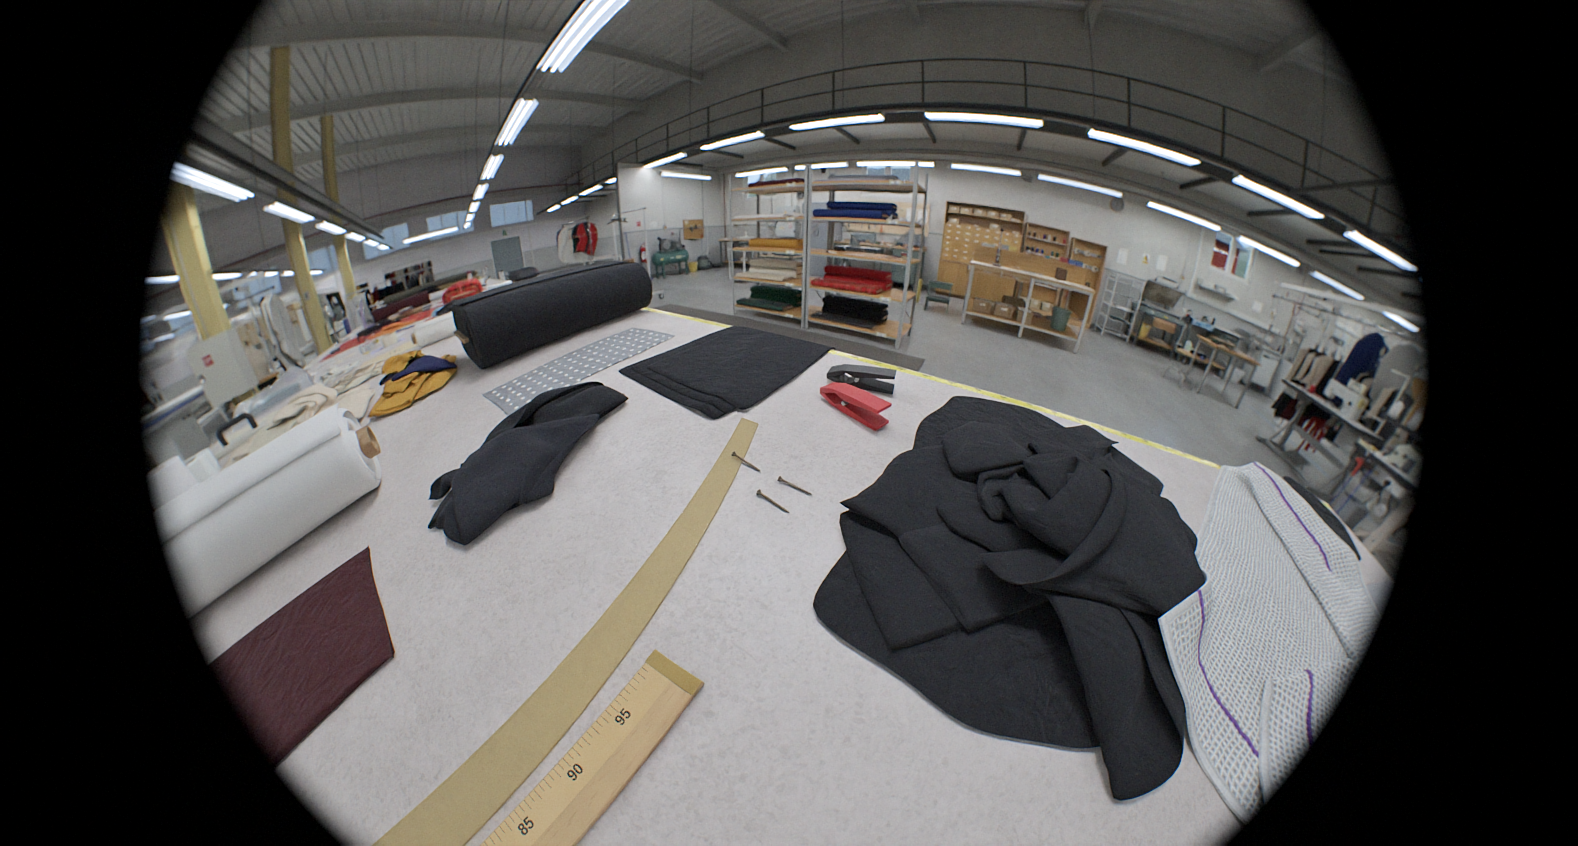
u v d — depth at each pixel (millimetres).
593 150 11541
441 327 787
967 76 4042
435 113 4183
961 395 491
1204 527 160
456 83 3529
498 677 109
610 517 268
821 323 3517
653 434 394
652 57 5664
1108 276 4039
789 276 3740
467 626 132
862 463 350
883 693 138
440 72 2861
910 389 510
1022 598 171
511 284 674
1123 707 65
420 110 3681
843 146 6173
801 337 3378
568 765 73
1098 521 174
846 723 122
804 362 594
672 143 8845
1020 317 3618
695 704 132
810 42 5255
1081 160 3565
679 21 4382
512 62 3940
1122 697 70
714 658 163
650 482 316
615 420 418
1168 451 297
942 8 3454
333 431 148
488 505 222
